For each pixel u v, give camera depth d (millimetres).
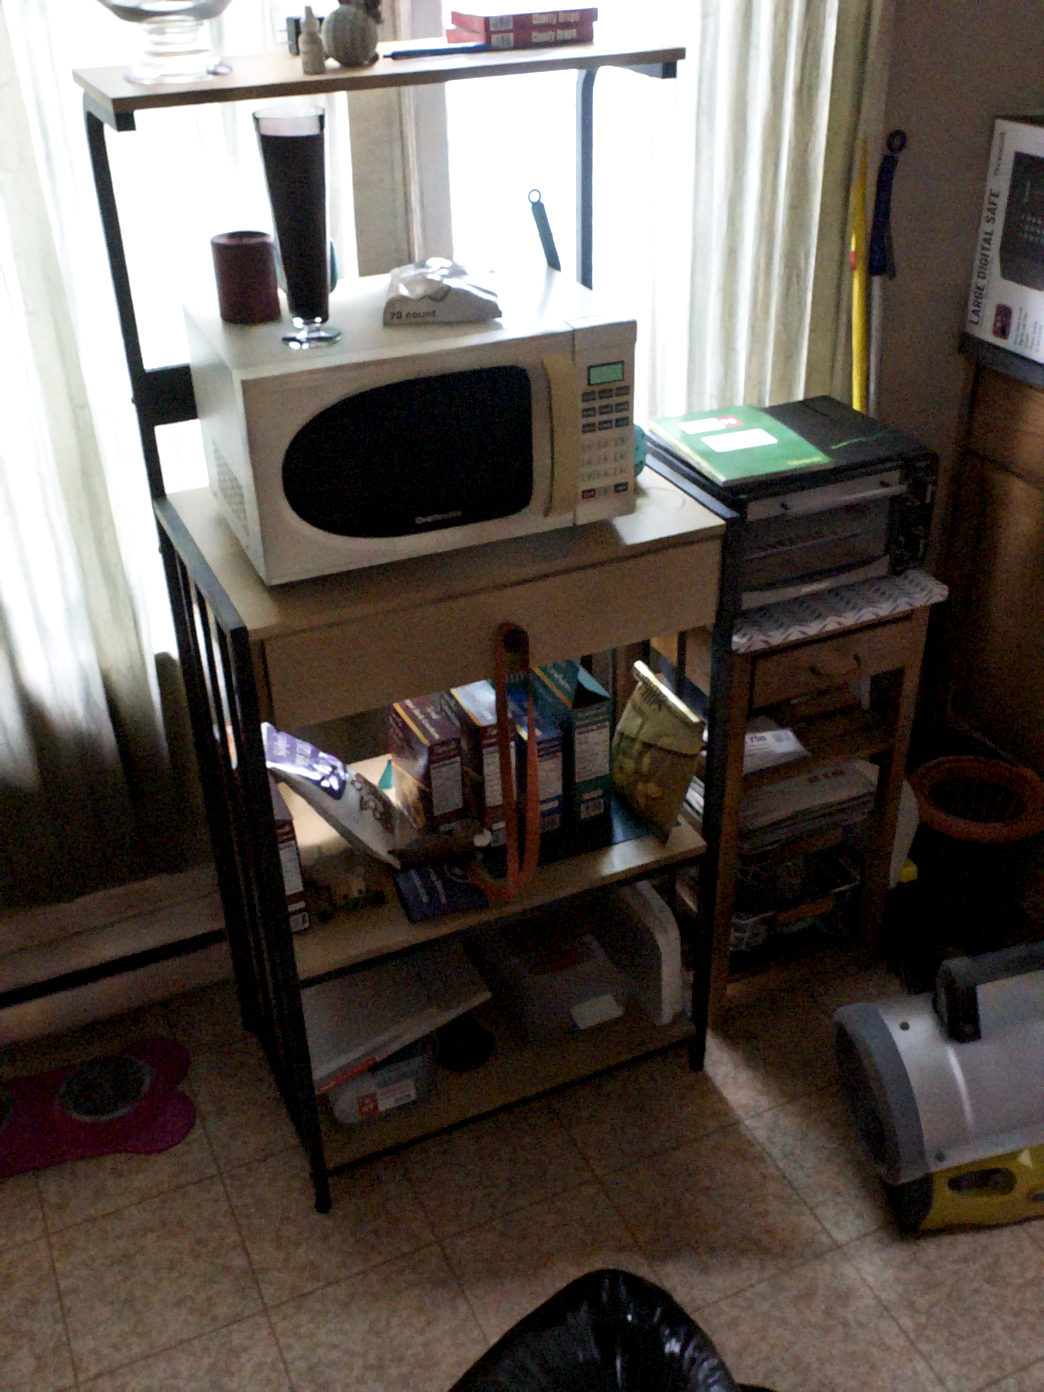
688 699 2166
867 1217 1970
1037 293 2254
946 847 2322
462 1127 2043
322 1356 1809
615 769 2029
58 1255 1948
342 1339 1829
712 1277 1894
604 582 1662
